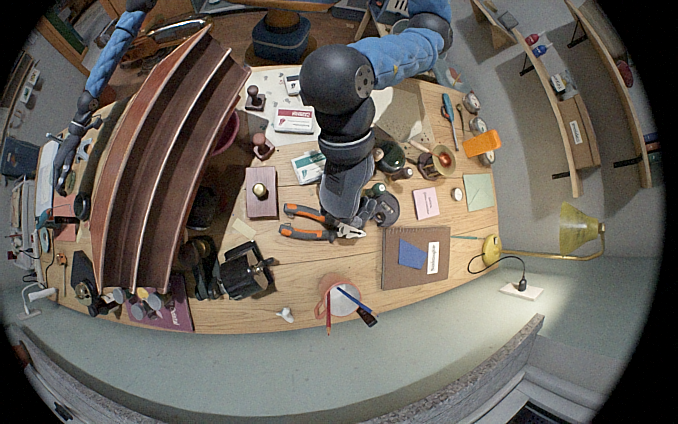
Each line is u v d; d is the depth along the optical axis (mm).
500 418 108
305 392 223
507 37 446
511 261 574
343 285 425
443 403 136
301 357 317
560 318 173
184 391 184
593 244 271
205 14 730
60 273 249
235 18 1155
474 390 147
